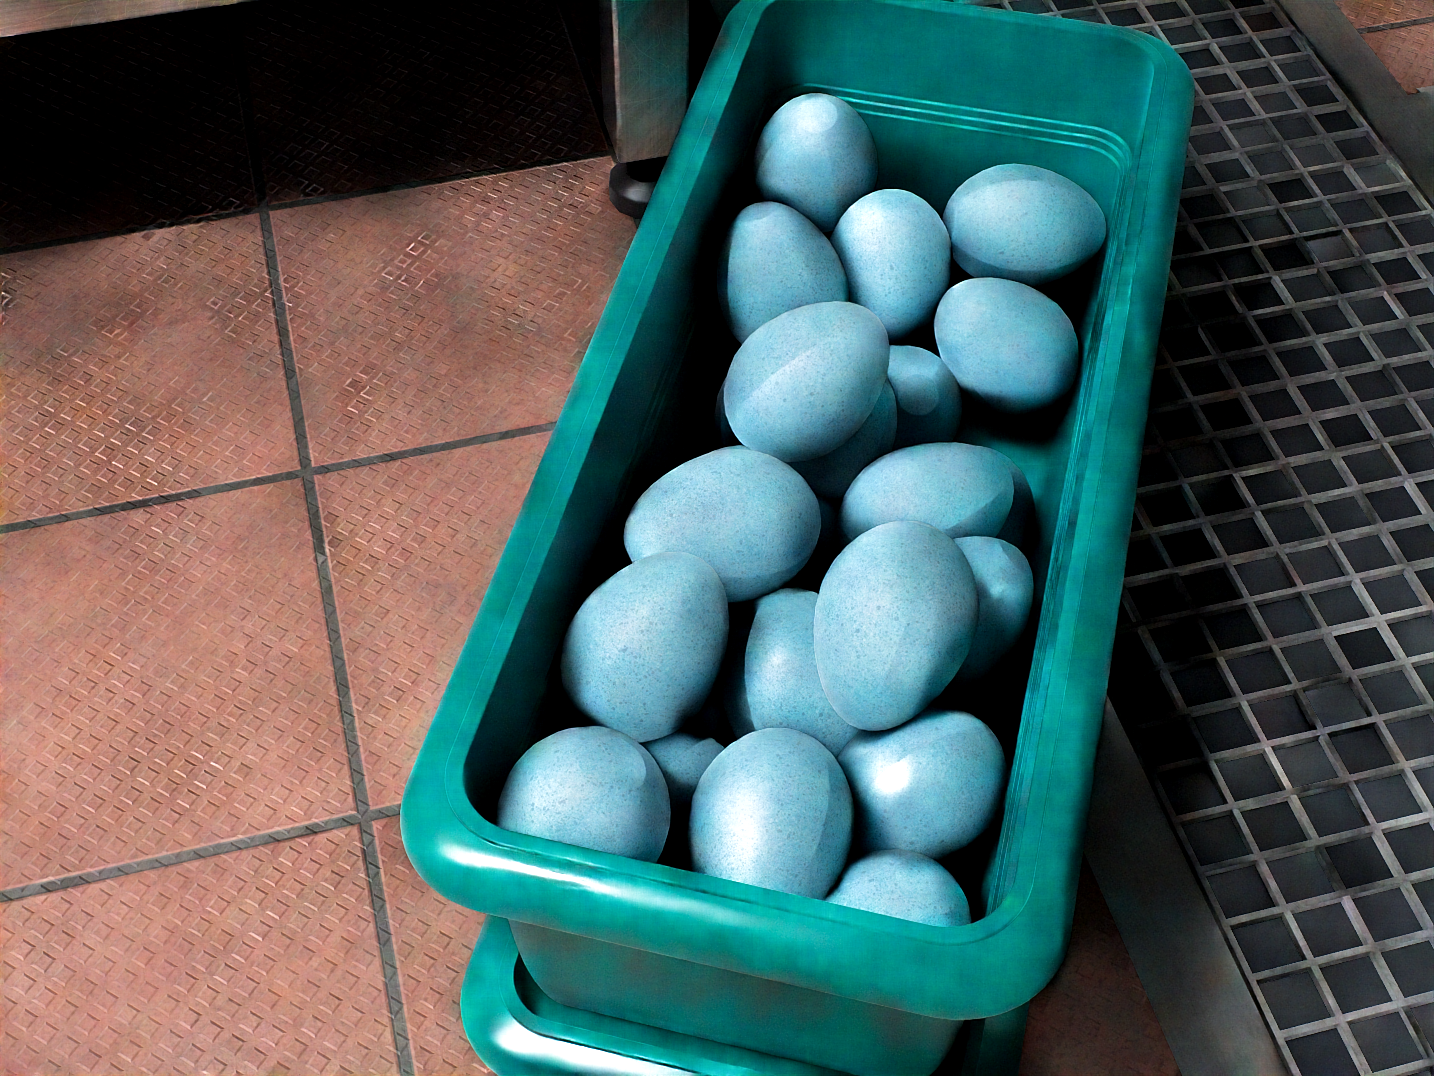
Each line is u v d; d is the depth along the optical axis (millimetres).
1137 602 864
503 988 721
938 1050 663
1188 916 757
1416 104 1093
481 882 590
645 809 619
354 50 1123
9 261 1003
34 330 970
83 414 932
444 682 832
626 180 1025
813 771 646
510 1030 713
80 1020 729
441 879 595
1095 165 902
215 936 752
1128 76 862
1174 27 1146
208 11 1146
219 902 762
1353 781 799
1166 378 956
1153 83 831
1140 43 849
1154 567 877
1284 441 929
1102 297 825
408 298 988
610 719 675
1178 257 1008
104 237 1015
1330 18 1151
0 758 804
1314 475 915
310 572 871
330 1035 726
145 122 1078
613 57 945
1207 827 789
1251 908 765
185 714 820
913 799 667
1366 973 747
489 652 639
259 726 816
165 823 785
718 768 652
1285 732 820
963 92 896
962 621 664
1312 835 782
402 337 969
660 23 934
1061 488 781
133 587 864
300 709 822
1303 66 1123
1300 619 859
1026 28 861
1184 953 748
